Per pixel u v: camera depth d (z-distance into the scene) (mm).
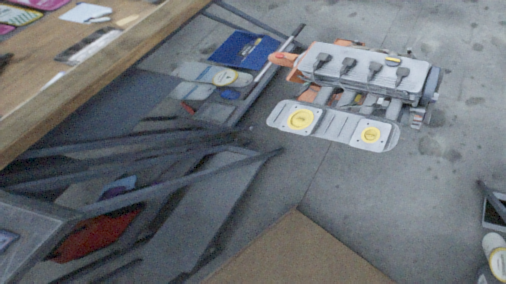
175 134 940
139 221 972
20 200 486
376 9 1957
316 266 864
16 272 414
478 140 1335
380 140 415
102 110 720
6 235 433
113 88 729
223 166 896
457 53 1697
